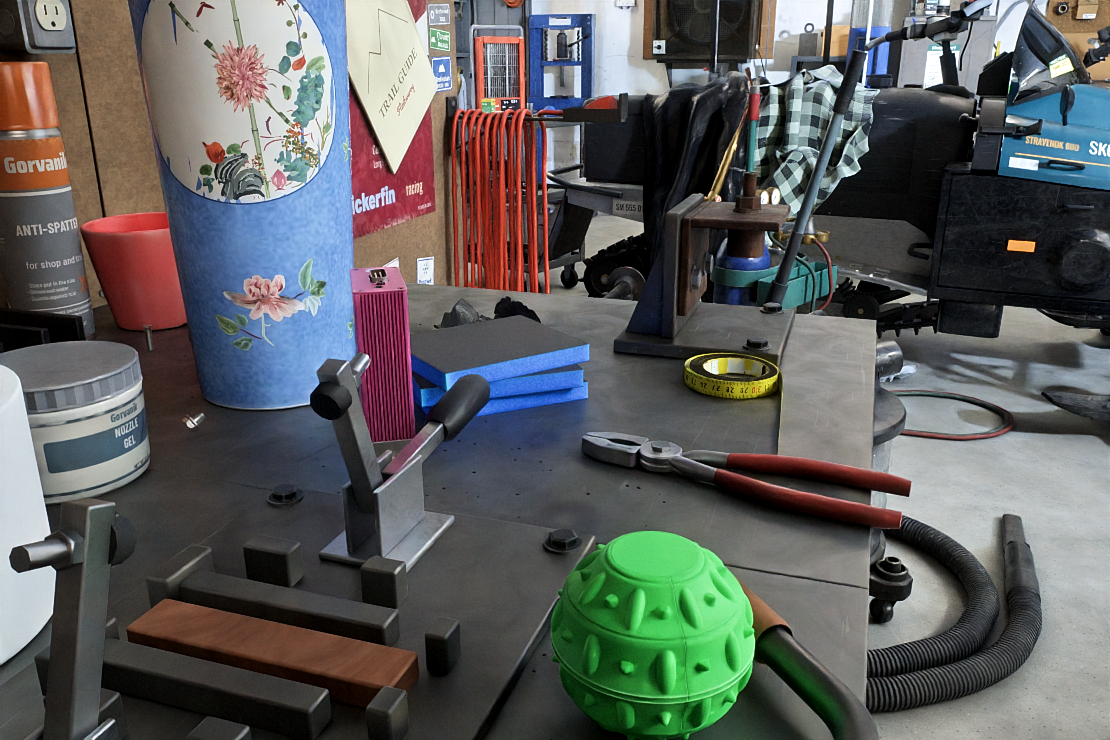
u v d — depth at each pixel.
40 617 0.407
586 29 6.056
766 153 3.320
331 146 0.631
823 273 2.896
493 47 4.795
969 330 3.036
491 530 0.478
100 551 0.277
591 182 3.683
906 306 3.593
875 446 1.744
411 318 0.897
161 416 0.653
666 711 0.314
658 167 3.509
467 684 0.361
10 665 0.386
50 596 0.418
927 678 1.612
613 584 0.321
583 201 3.706
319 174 0.626
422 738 0.332
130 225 0.897
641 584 0.317
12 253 0.775
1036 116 2.903
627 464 0.568
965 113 3.003
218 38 0.568
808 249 3.372
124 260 0.821
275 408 0.662
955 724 1.582
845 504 0.498
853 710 0.324
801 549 0.474
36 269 0.781
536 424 0.637
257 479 0.555
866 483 0.535
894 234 3.227
